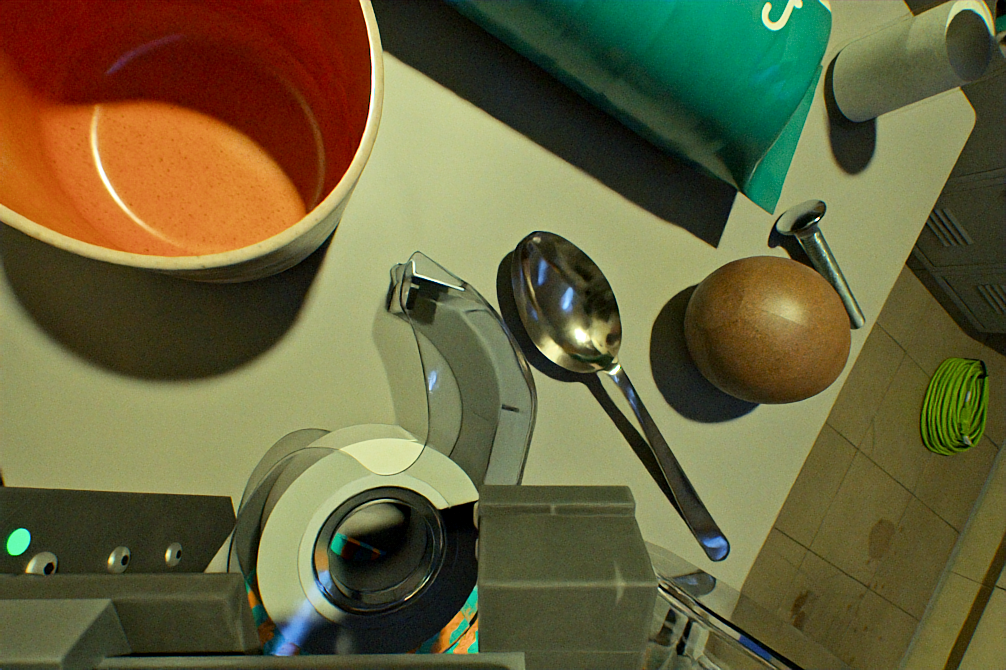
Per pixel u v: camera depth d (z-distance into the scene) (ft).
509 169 0.660
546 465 0.731
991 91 2.919
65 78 0.472
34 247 0.494
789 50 0.535
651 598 0.238
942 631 5.221
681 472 0.790
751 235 0.822
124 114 0.504
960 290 4.517
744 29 0.514
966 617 5.129
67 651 0.184
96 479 0.534
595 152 0.703
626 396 0.701
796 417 0.908
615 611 0.241
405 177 0.614
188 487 0.566
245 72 0.537
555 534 0.261
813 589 4.693
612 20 0.500
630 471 0.787
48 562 0.323
